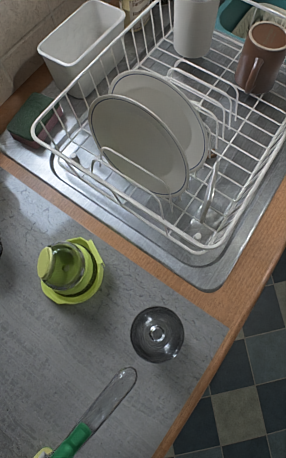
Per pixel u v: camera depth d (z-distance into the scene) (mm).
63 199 515
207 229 497
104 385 421
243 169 503
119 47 570
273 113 568
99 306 457
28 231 498
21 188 524
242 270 469
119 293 462
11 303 461
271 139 547
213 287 459
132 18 598
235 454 1143
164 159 412
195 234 472
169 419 404
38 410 411
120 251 484
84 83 543
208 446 1156
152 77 358
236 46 627
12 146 550
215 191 518
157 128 365
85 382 423
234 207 482
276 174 516
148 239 487
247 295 456
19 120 529
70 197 513
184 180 402
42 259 396
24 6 501
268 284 1358
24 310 457
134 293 462
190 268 469
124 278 469
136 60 614
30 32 544
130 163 473
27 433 402
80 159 545
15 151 546
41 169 532
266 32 479
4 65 538
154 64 614
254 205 499
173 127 423
